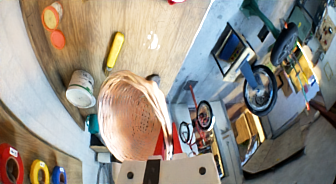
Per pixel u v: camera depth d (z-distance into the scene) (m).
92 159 0.801
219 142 2.784
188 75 2.124
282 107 3.582
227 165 2.373
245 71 1.180
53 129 0.286
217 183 0.061
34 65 0.173
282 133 2.585
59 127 0.339
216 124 2.981
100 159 0.890
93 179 0.721
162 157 0.119
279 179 0.889
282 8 1.013
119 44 0.314
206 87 2.631
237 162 2.496
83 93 0.351
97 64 0.374
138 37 0.342
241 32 1.512
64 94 0.385
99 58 0.358
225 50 1.526
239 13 1.237
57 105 0.337
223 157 2.550
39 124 0.194
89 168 0.680
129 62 0.409
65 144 0.375
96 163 0.911
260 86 1.046
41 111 0.214
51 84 0.275
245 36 1.587
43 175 0.127
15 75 0.084
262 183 1.337
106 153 0.945
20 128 0.088
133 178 0.078
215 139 2.894
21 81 0.111
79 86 0.330
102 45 0.325
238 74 1.452
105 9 0.247
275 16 1.198
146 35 0.344
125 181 0.075
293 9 0.893
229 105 4.373
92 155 0.820
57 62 0.296
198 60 1.867
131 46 0.361
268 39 1.693
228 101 3.914
